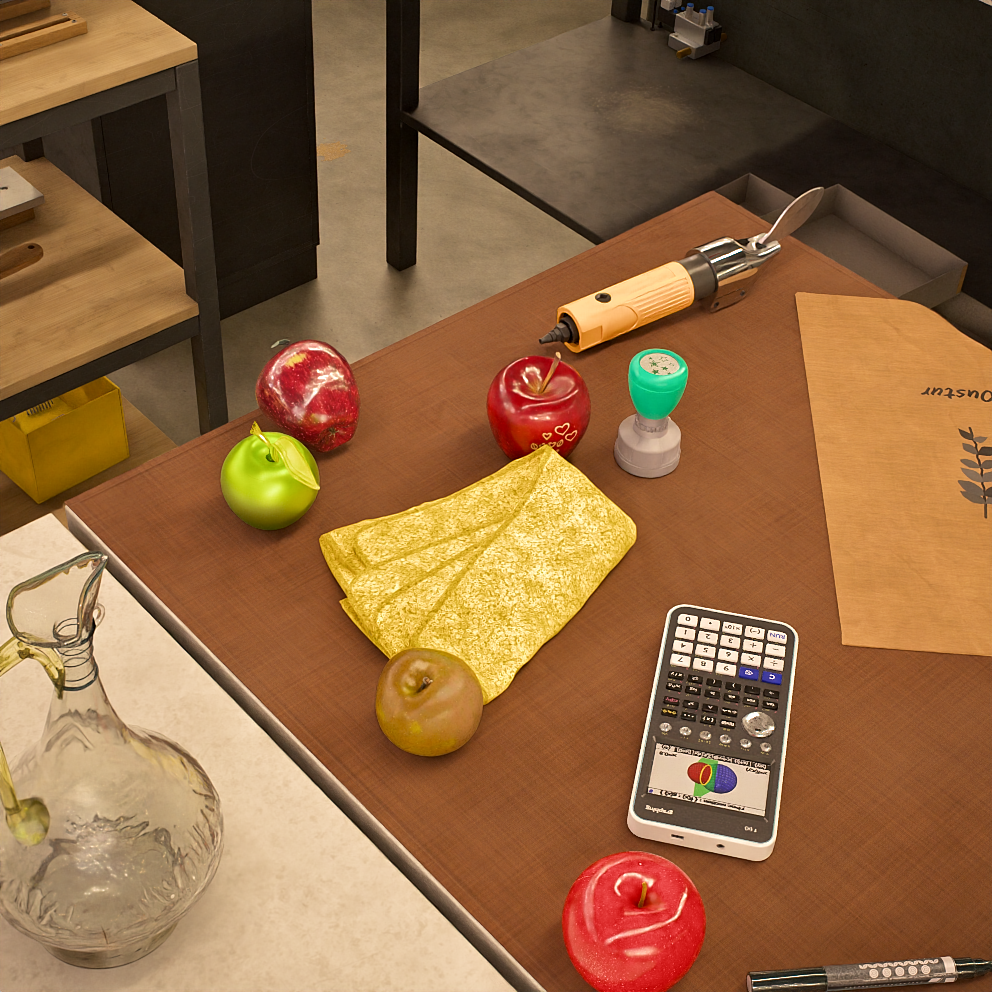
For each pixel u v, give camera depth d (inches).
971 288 93.72
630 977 34.40
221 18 95.84
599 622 44.40
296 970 36.28
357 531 45.90
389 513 47.22
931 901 38.26
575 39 114.11
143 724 41.20
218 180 102.36
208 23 95.40
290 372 47.49
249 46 98.33
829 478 49.06
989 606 45.41
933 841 39.53
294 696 42.02
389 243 113.76
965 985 36.66
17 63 69.79
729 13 113.27
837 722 42.15
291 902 37.56
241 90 99.73
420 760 40.67
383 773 40.33
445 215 119.94
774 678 42.18
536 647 43.01
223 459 48.63
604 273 56.60
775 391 52.16
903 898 38.29
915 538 47.32
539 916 37.51
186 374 104.99
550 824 39.41
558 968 36.54
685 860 38.82
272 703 41.82
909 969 36.29
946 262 89.40
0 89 68.11
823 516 47.91
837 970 36.18
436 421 50.35
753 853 38.54
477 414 50.68
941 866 39.00
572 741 41.32
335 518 46.97
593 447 49.76
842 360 53.43
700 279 53.78
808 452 50.02
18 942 36.50
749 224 59.27
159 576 44.96
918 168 103.26
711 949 37.07
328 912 37.40
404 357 52.64
